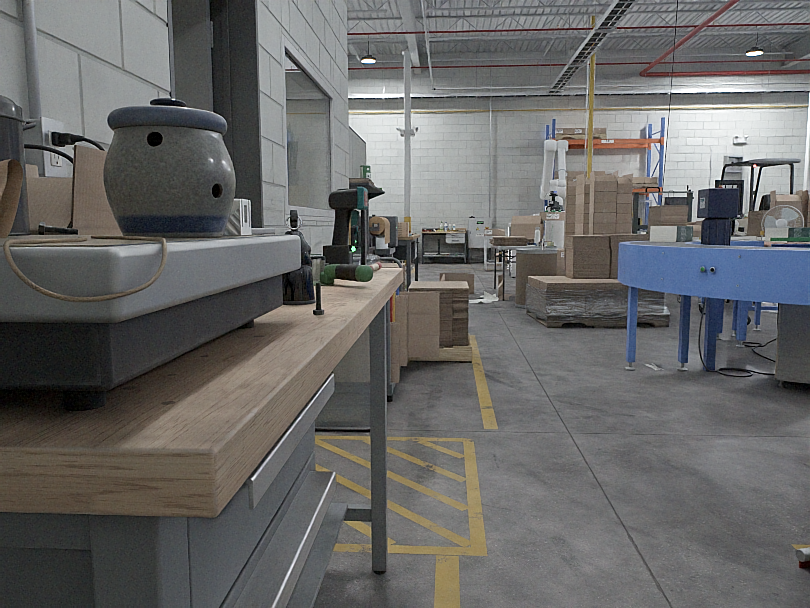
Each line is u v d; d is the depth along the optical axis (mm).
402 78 16824
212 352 617
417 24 14304
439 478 2584
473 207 17084
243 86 2842
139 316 429
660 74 16217
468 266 15753
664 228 5010
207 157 581
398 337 3680
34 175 1148
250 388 480
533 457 2813
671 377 4274
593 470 2663
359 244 6278
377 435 1823
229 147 2865
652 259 4024
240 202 696
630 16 13918
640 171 16699
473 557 1969
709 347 4421
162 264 399
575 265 6854
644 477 2587
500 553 1993
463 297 4710
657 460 2773
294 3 3520
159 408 429
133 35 1716
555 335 5908
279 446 546
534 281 6921
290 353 611
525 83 16633
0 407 432
